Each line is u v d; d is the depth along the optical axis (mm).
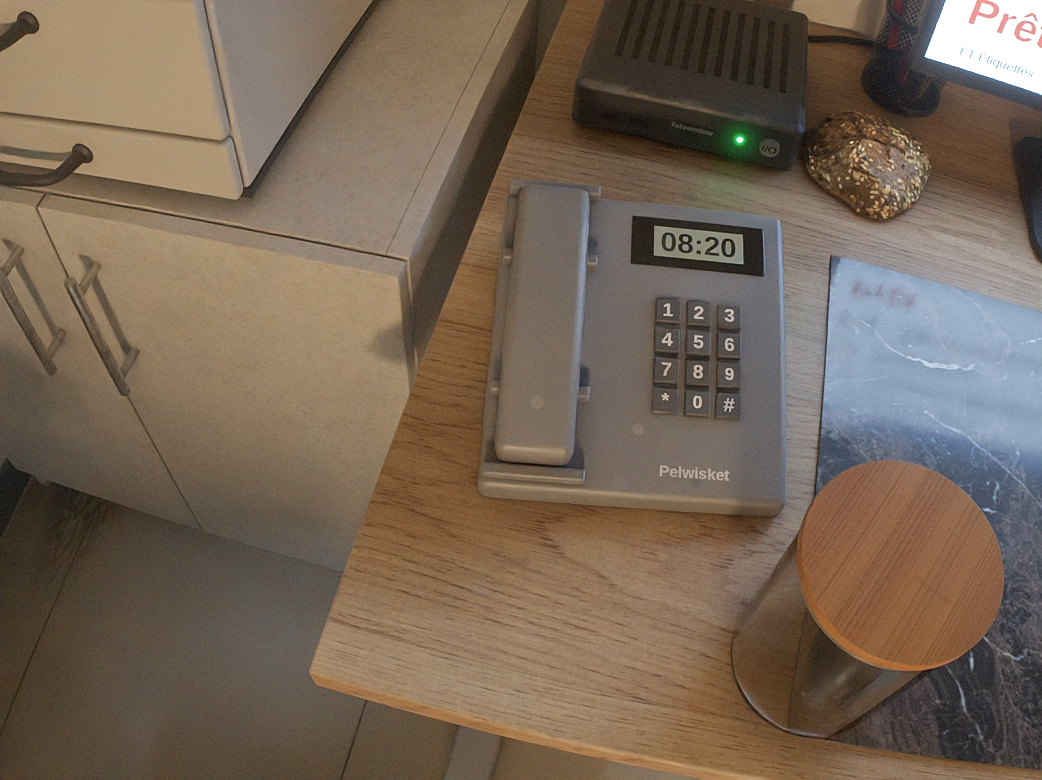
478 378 625
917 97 828
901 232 728
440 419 605
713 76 740
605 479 562
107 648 1213
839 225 727
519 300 554
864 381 637
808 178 756
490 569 549
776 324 597
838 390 632
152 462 1090
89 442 1097
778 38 781
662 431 573
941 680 515
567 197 585
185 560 1301
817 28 892
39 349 834
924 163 739
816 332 663
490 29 867
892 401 629
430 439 596
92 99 631
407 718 1195
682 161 757
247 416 924
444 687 506
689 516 575
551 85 805
